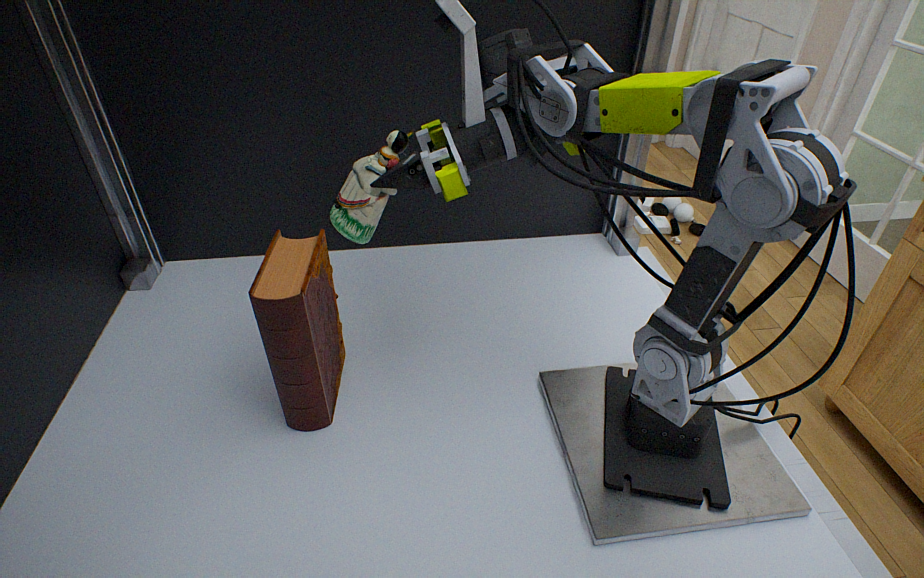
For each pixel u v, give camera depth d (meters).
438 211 0.949
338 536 0.549
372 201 0.578
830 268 2.340
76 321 0.727
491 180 0.928
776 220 0.406
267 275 0.570
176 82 0.766
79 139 0.755
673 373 0.538
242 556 0.531
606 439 0.622
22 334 0.623
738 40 2.823
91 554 0.531
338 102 0.814
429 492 0.590
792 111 0.431
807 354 1.956
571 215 0.993
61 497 0.579
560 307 0.847
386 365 0.742
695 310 0.500
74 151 0.754
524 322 0.818
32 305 0.643
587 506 0.565
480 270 0.924
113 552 0.533
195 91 0.777
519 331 0.801
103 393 0.695
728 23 2.894
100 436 0.642
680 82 0.433
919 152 1.907
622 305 0.853
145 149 0.815
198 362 0.742
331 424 0.661
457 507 0.576
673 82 0.436
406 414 0.675
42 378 0.651
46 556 0.529
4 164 0.616
